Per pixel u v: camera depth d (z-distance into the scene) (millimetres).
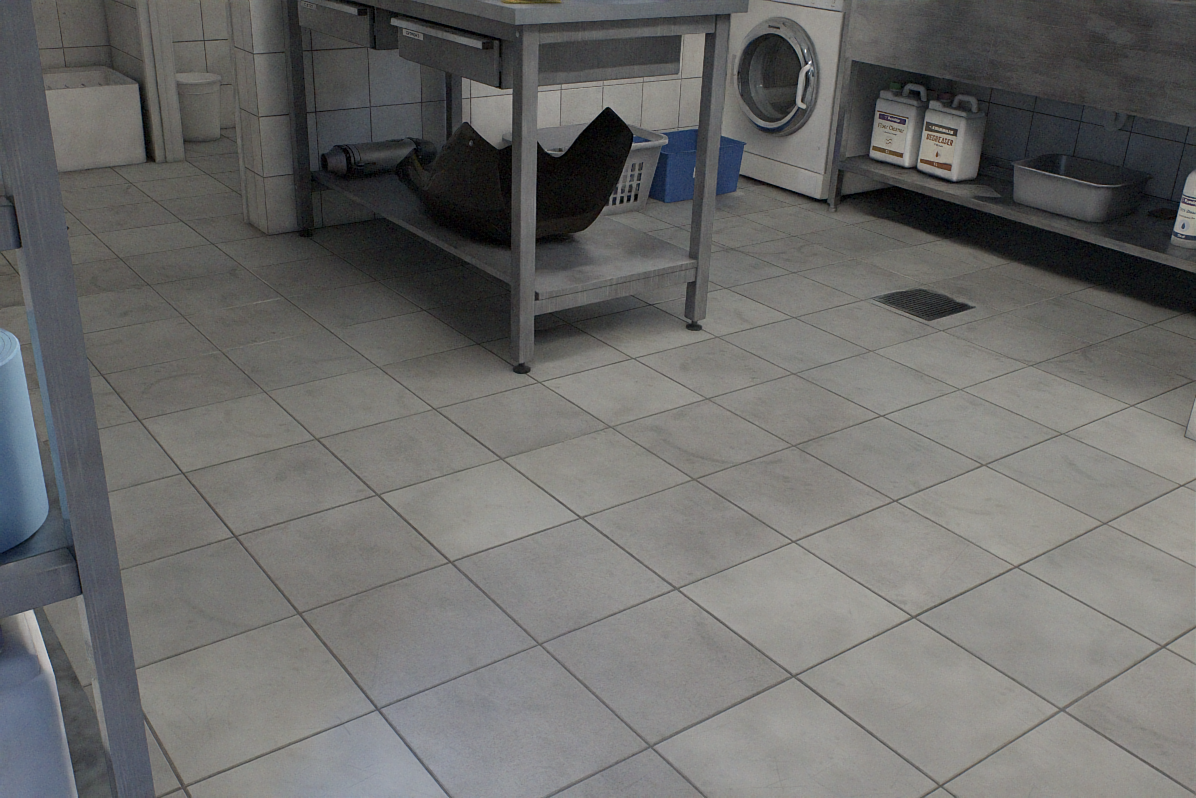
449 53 2916
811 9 4439
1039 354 3249
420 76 4097
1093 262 4051
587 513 2365
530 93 2701
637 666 1921
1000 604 2125
